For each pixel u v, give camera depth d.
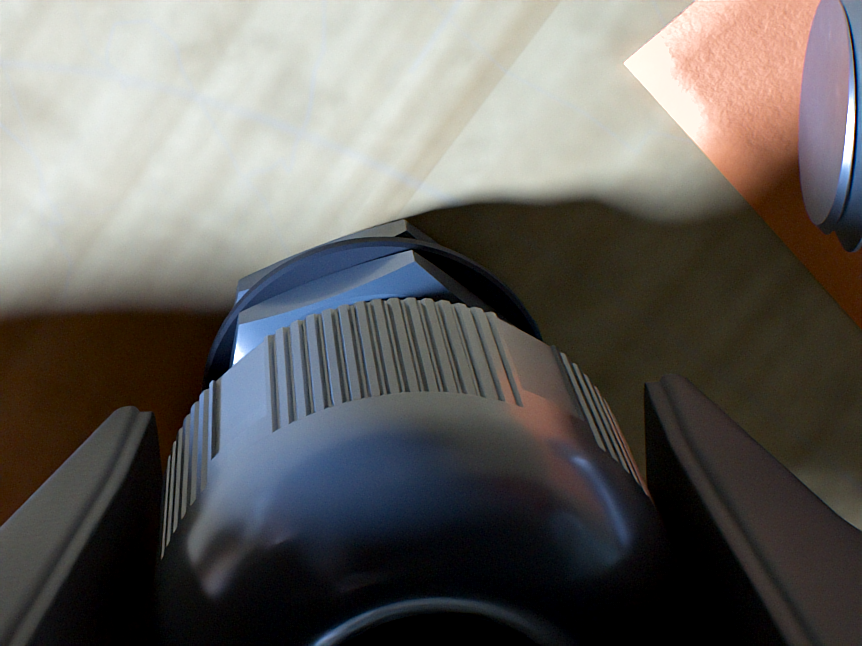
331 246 0.131
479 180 0.135
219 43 0.131
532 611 0.093
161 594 0.102
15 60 0.132
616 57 0.131
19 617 0.093
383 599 0.093
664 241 0.137
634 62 0.130
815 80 0.124
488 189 0.135
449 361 0.105
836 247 0.136
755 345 0.140
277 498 0.096
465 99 0.133
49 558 0.099
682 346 0.141
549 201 0.136
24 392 0.143
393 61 0.131
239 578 0.096
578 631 0.093
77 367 0.142
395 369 0.104
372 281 0.126
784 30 0.129
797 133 0.132
